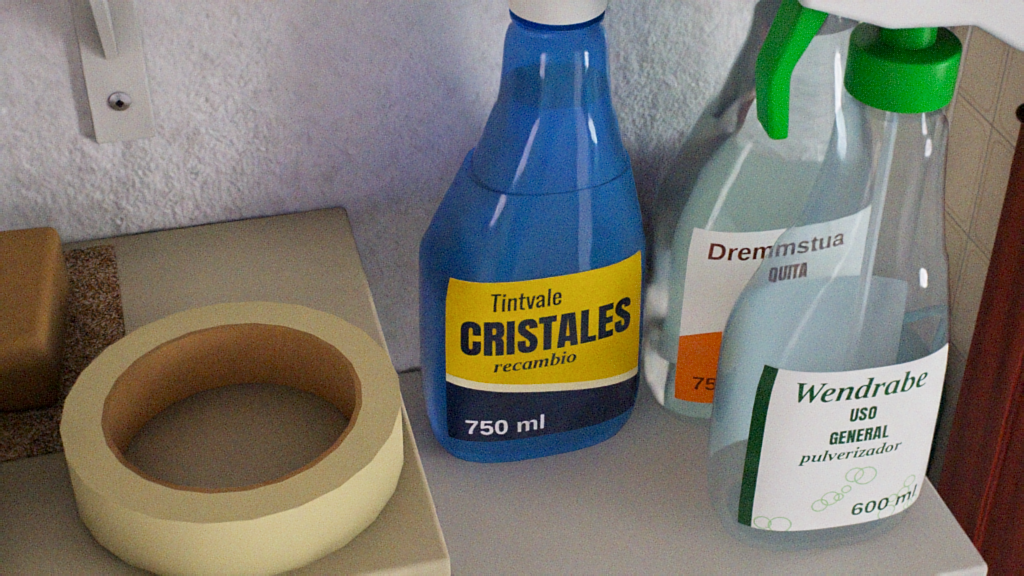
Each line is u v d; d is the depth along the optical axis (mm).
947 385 2495
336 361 480
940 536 574
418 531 449
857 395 519
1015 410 2054
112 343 520
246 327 489
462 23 565
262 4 539
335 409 494
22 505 456
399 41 562
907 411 531
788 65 460
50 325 489
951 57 462
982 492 2161
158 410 490
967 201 2344
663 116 613
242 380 502
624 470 602
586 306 564
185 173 570
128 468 434
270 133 570
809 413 521
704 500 589
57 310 506
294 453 476
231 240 573
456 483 595
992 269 2038
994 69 2211
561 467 603
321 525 433
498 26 569
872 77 465
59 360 500
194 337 486
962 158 2340
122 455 439
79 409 455
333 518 434
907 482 555
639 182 629
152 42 536
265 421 488
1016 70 2154
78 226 571
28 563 437
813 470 537
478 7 563
